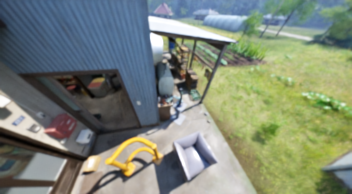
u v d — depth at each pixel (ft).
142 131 9.044
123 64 4.503
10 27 2.893
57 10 2.874
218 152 8.019
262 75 20.167
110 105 11.256
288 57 29.124
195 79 12.543
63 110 5.601
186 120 10.269
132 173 6.655
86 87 10.946
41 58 3.652
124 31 3.577
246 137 9.112
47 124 4.703
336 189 6.580
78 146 6.355
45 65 3.819
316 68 23.518
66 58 3.797
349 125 11.227
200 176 6.748
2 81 3.403
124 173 6.548
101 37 3.588
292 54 29.820
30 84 4.192
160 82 8.619
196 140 6.739
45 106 4.700
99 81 11.713
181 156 5.643
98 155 7.349
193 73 13.127
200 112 11.228
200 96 12.430
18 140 3.786
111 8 3.071
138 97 6.253
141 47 4.131
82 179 6.250
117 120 9.784
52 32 3.177
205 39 6.753
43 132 4.499
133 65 4.606
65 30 3.203
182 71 17.887
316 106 12.791
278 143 8.995
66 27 3.184
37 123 4.308
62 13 2.916
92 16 3.131
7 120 3.429
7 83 3.521
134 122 9.724
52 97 4.961
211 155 5.804
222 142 8.681
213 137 8.994
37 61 3.685
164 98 9.019
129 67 4.641
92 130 7.807
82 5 2.915
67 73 4.204
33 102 4.244
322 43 40.631
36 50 3.412
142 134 8.823
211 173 6.913
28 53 3.440
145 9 3.252
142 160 7.278
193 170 5.793
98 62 4.210
